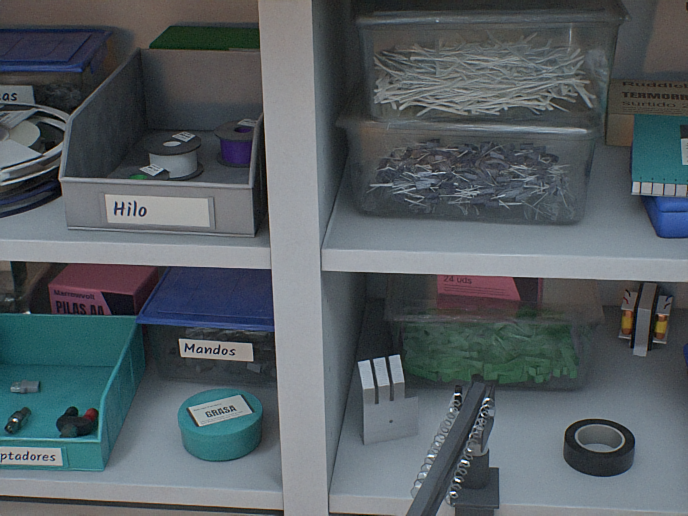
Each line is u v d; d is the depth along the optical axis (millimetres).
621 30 1192
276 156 906
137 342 1189
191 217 958
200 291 1209
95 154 1028
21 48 1178
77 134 985
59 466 1074
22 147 1042
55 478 1069
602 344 1251
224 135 1078
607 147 1114
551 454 1086
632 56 1202
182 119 1160
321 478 1030
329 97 969
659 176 947
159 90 1151
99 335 1210
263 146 976
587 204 1004
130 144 1119
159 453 1099
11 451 1072
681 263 913
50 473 1075
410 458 1085
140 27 1242
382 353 1244
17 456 1074
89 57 1154
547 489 1042
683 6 1175
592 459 1050
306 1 853
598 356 1231
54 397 1178
